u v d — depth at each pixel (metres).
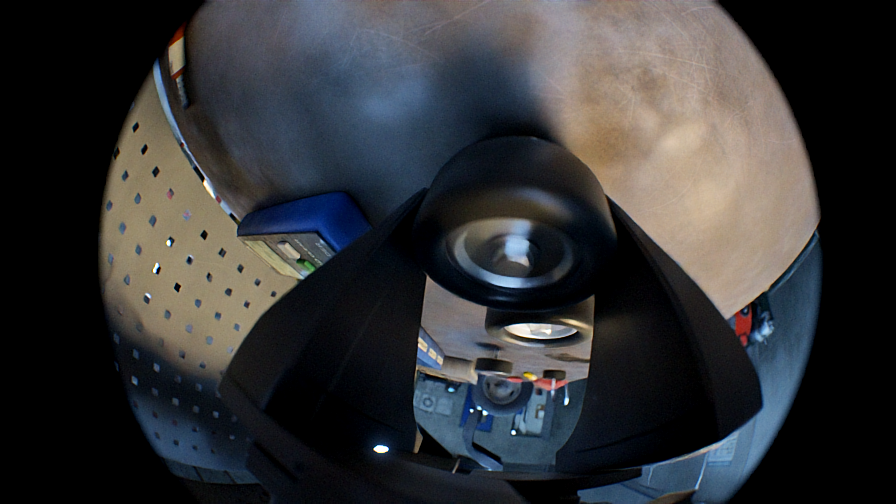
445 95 0.062
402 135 0.078
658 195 0.069
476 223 0.054
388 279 0.057
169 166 0.071
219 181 0.122
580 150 0.067
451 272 0.073
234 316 0.194
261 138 0.083
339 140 0.083
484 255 0.070
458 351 0.451
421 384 6.052
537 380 0.689
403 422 0.068
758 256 0.054
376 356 0.052
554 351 0.309
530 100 0.058
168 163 0.068
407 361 0.070
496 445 4.765
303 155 0.093
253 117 0.070
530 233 0.057
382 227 0.057
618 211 0.055
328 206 0.099
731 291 0.093
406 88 0.061
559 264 0.065
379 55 0.051
